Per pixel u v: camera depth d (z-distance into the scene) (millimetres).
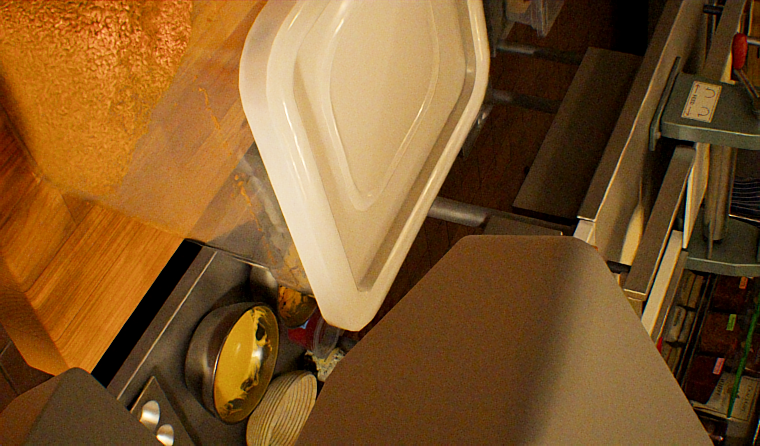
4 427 147
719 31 2499
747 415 4180
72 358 624
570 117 2233
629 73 2299
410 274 3753
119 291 654
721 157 2268
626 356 112
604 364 105
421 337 109
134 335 2309
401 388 102
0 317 617
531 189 2112
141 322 2324
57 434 144
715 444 4080
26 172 554
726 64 2504
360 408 102
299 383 2420
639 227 2378
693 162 2246
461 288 114
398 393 102
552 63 4806
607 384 104
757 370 4311
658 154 2408
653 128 2224
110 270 641
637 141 2137
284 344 2404
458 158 3943
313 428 102
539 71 4649
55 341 608
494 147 4299
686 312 4552
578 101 2262
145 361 1909
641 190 2301
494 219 1979
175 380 2016
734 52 2250
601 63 2333
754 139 2190
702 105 2262
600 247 2021
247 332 2128
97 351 646
